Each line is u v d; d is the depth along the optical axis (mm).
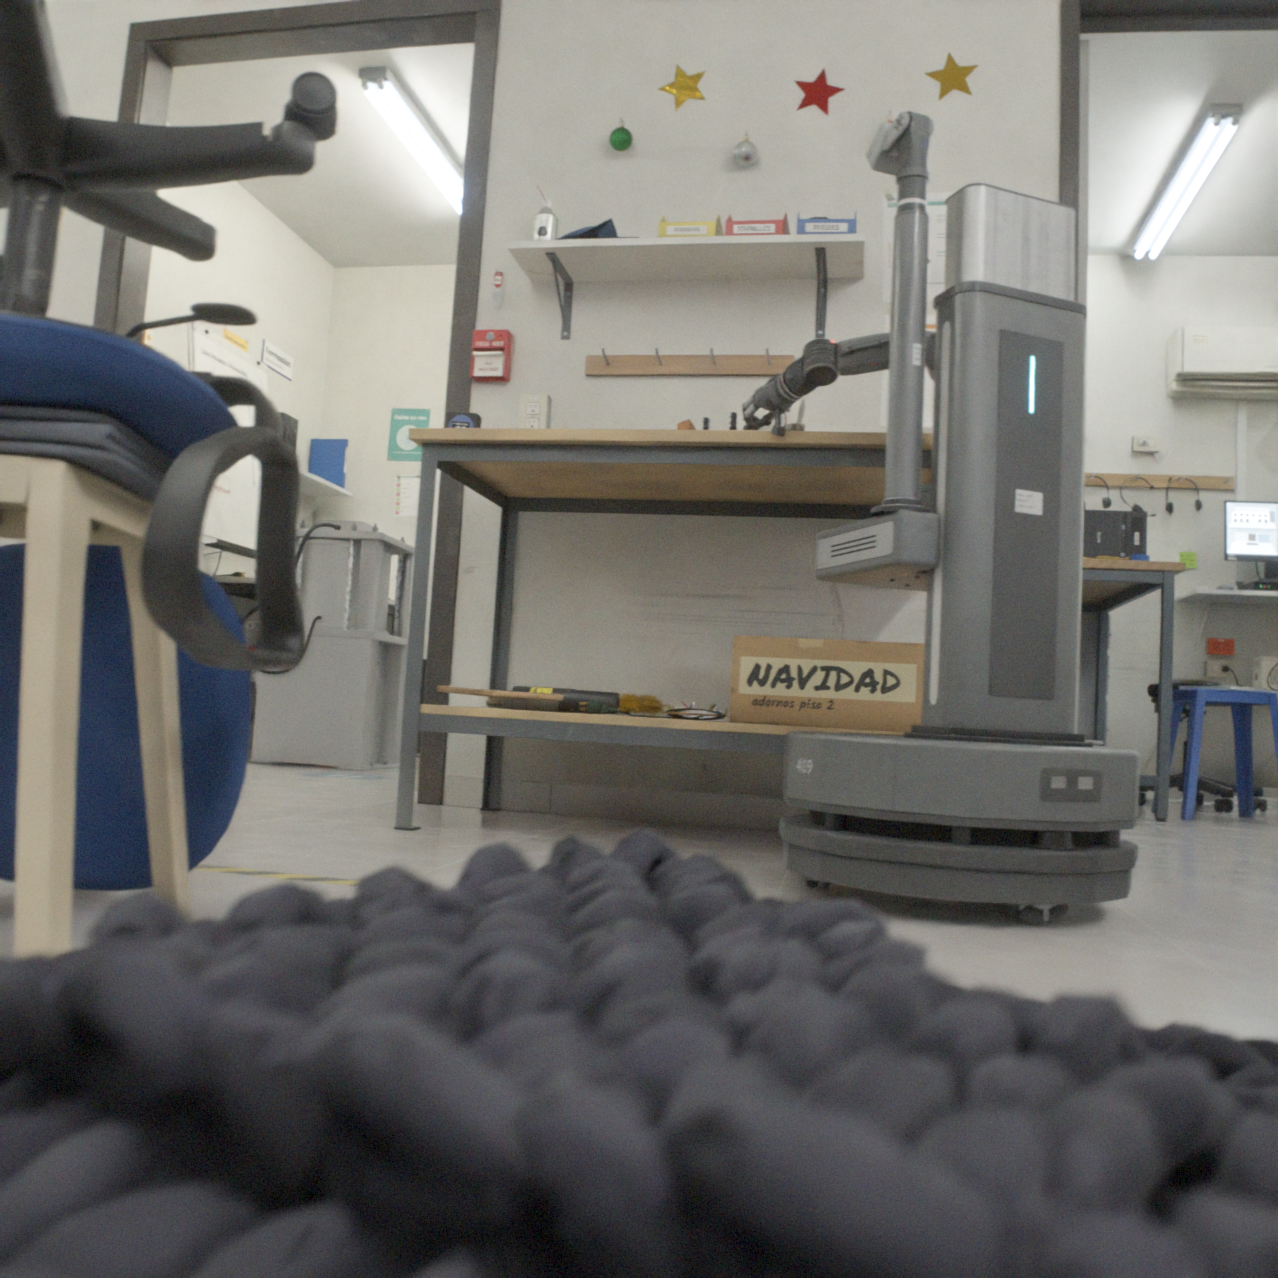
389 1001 275
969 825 1473
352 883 1553
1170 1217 242
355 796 2924
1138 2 2673
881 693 2160
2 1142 273
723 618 2742
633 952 352
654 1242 196
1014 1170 190
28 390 956
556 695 2236
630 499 2775
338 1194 243
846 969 360
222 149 1136
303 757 4008
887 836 1558
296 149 1145
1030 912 1505
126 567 1237
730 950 391
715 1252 199
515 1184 213
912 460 1633
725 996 339
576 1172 204
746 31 2849
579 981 332
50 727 936
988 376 1606
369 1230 241
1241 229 4870
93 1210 232
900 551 1598
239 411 4580
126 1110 288
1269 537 4840
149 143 1128
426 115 4362
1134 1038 317
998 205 1644
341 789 3116
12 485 968
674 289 2830
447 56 3943
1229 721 4998
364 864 1740
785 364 2746
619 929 416
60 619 956
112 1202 234
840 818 1608
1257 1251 164
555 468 2466
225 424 1121
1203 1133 255
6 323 902
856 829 1597
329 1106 247
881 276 2735
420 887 437
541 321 2890
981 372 1603
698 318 2813
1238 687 3807
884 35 2781
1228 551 4864
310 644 4038
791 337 2765
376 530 4100
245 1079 246
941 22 2756
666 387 2814
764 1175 188
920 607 2657
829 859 1582
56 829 931
